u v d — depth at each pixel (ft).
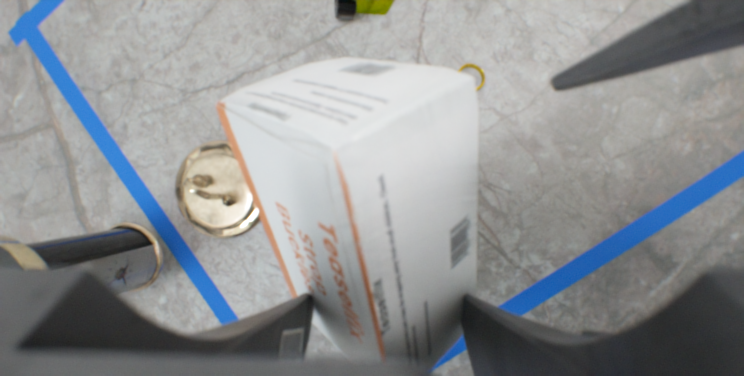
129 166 1.004
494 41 0.877
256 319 0.338
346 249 0.332
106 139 1.005
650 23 0.228
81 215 1.033
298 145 0.302
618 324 0.897
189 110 0.974
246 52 0.945
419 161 0.319
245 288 0.996
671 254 0.871
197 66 0.962
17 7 1.006
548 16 0.860
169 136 0.986
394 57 0.906
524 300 0.916
